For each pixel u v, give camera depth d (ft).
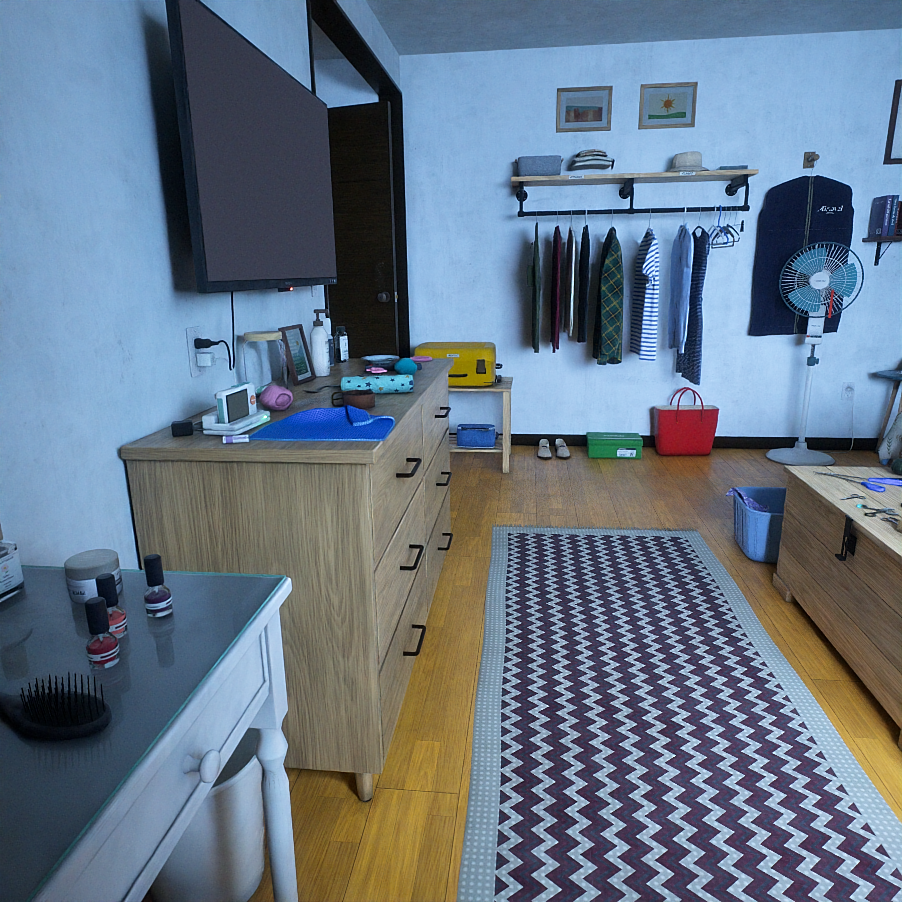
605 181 12.746
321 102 6.840
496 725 5.656
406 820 4.703
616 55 12.600
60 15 3.672
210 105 4.474
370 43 10.703
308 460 4.053
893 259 12.945
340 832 4.611
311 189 6.562
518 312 14.022
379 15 10.981
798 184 12.585
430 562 6.834
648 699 5.965
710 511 10.558
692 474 12.459
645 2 10.618
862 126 12.433
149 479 4.261
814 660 6.531
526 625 7.237
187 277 5.078
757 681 6.196
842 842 4.455
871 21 11.604
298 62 7.420
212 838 3.798
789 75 12.359
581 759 5.247
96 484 4.038
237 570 4.357
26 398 3.464
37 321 3.533
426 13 10.928
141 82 4.443
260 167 5.316
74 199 3.806
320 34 11.812
